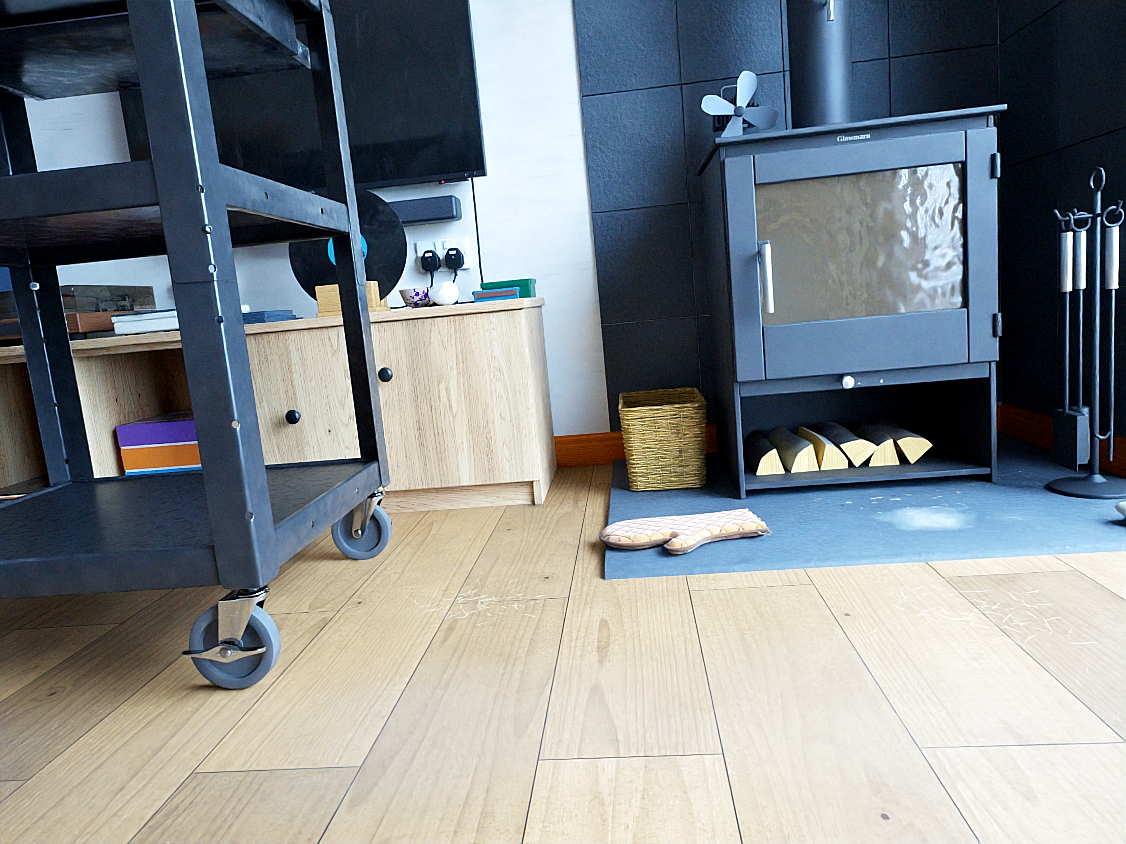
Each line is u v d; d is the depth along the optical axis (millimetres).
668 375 2174
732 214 1574
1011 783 719
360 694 1003
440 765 830
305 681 1054
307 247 1960
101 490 1498
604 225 2127
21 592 1037
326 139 1472
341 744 890
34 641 1295
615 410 2202
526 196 2146
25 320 1534
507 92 2109
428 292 1975
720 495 1735
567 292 2176
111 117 2216
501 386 1798
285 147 2111
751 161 1555
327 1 1421
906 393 1997
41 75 1406
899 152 1528
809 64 1712
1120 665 903
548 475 2015
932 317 1569
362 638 1177
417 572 1451
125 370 2103
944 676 913
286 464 1559
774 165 1552
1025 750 765
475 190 2156
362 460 1543
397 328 1799
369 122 2081
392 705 967
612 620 1155
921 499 1566
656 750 820
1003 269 2038
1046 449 1870
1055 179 1766
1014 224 1963
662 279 2135
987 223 1534
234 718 973
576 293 2174
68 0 1350
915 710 849
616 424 2208
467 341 1789
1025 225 1911
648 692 939
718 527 1423
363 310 1478
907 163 1530
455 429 1824
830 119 1715
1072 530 1315
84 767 896
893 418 2009
